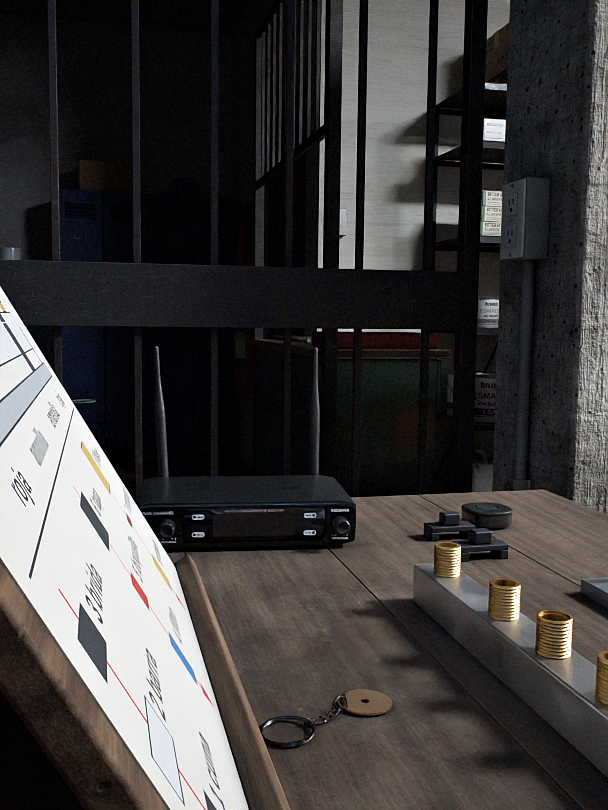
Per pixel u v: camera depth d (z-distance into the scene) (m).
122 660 0.259
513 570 0.733
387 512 0.945
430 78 1.411
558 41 1.222
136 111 1.303
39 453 0.334
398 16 3.712
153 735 0.241
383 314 1.420
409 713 0.465
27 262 1.275
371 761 0.415
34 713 0.186
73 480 0.382
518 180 1.256
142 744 0.222
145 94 5.873
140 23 5.765
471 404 1.481
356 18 3.668
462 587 0.591
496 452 1.430
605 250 1.182
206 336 5.689
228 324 1.358
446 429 3.973
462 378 1.471
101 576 0.309
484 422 3.555
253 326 1.368
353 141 3.722
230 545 0.779
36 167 5.752
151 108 5.892
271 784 0.331
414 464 2.705
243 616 0.612
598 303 1.188
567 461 1.213
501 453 1.412
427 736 0.440
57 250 1.296
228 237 5.656
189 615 0.531
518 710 0.471
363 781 0.397
